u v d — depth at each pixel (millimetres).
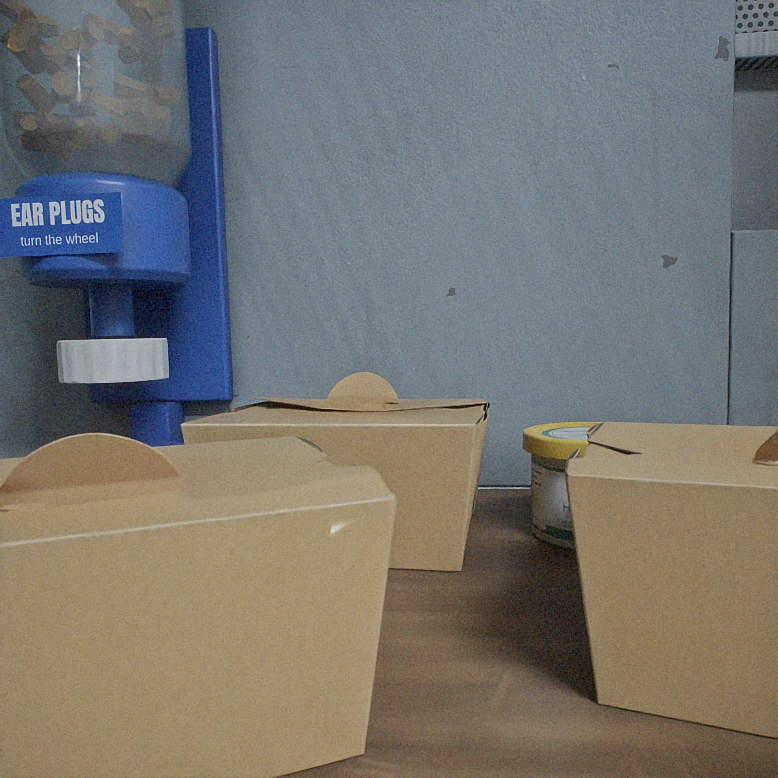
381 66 415
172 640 136
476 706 178
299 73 422
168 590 133
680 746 159
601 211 407
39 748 130
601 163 405
